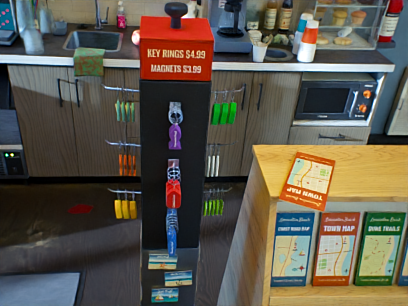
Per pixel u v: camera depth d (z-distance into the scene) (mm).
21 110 2481
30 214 2584
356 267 1211
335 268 1199
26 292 2111
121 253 2360
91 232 2483
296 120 2725
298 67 2455
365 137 2779
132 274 2243
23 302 2063
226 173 2840
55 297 2094
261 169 1108
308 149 1204
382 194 1048
